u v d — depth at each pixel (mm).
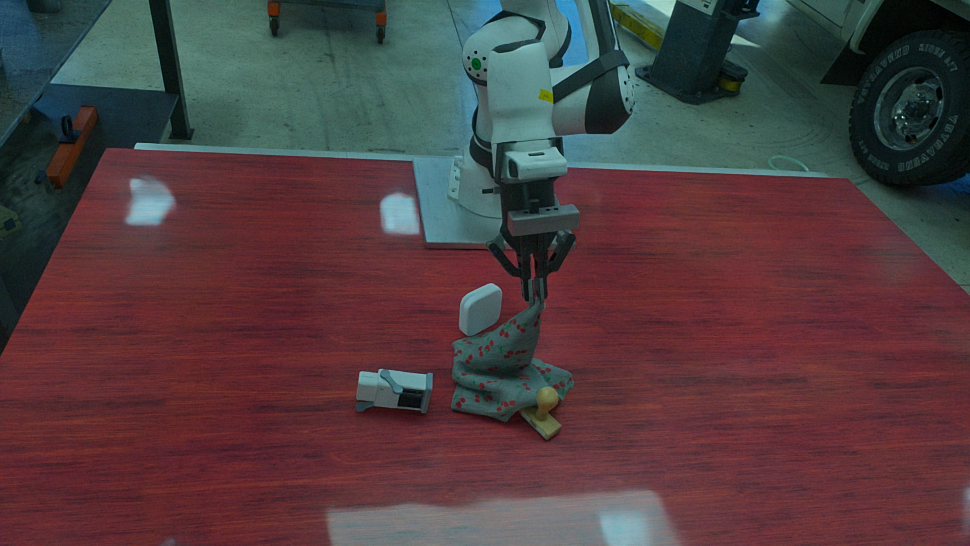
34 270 1816
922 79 3283
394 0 4429
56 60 1402
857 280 1383
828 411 1084
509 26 1093
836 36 3712
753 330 1212
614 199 1487
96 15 1599
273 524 805
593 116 880
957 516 962
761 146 3542
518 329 936
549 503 881
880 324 1280
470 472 899
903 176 3234
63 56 1419
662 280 1286
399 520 832
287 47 3622
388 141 3015
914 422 1094
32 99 1275
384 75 3533
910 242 1531
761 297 1291
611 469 936
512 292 1195
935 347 1251
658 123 3575
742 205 1549
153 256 1130
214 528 790
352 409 950
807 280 1357
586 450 955
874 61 3427
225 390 943
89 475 818
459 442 933
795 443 1022
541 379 995
